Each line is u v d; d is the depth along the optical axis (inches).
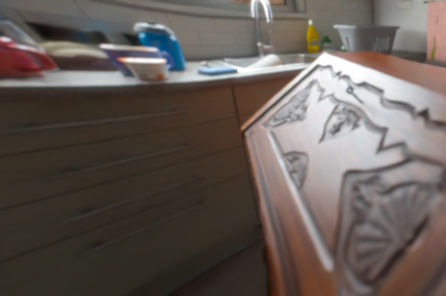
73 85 36.98
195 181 46.22
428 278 12.16
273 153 28.22
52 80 38.48
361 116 24.87
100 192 41.14
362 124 23.85
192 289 50.76
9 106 37.07
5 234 39.51
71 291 43.33
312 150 24.71
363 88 28.22
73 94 37.10
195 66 53.16
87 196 40.79
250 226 56.81
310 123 28.69
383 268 13.56
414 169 17.20
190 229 47.63
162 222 43.83
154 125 41.72
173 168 44.08
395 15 88.14
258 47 66.37
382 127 21.83
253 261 53.81
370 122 23.27
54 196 39.85
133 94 38.94
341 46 80.75
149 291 49.60
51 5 52.04
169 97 41.94
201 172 46.45
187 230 47.42
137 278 46.04
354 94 25.73
